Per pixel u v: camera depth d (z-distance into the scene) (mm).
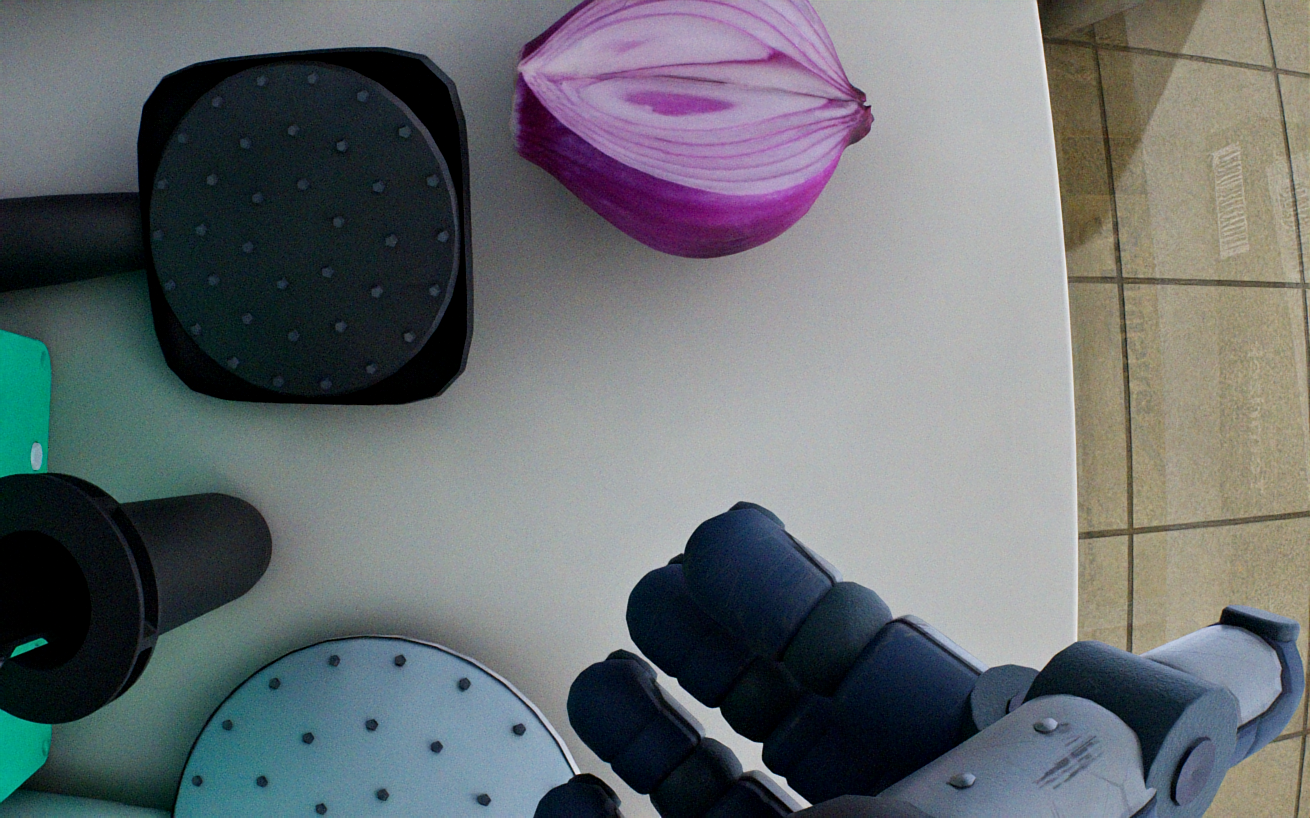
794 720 135
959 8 297
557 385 282
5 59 268
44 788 262
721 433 286
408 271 249
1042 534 294
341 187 243
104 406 269
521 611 279
